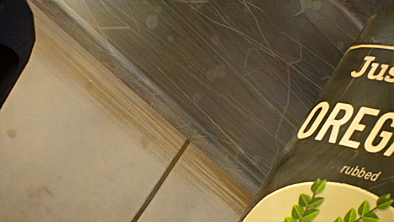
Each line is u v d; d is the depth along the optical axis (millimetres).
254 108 528
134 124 541
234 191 566
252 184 533
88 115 529
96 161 530
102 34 488
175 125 523
